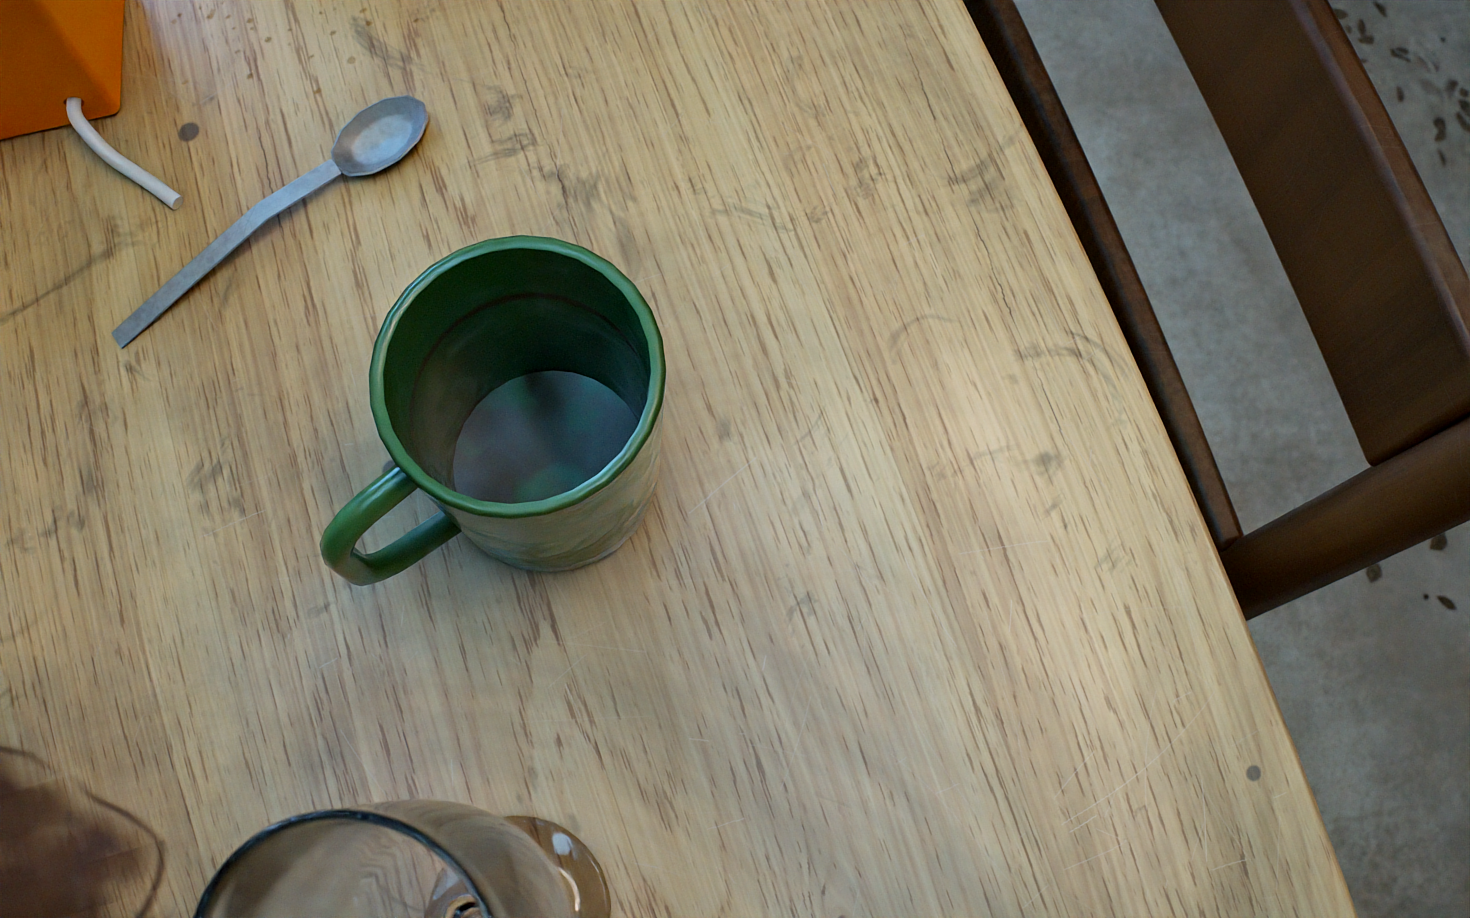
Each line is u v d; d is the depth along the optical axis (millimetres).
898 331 456
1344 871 1133
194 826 405
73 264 456
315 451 440
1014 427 448
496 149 472
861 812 413
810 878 407
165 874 401
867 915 404
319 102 476
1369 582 1207
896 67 485
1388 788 1154
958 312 459
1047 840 412
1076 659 428
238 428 441
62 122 467
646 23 487
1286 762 420
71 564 427
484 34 485
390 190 466
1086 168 537
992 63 488
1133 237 1296
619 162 471
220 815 407
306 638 423
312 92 477
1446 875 1133
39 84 441
